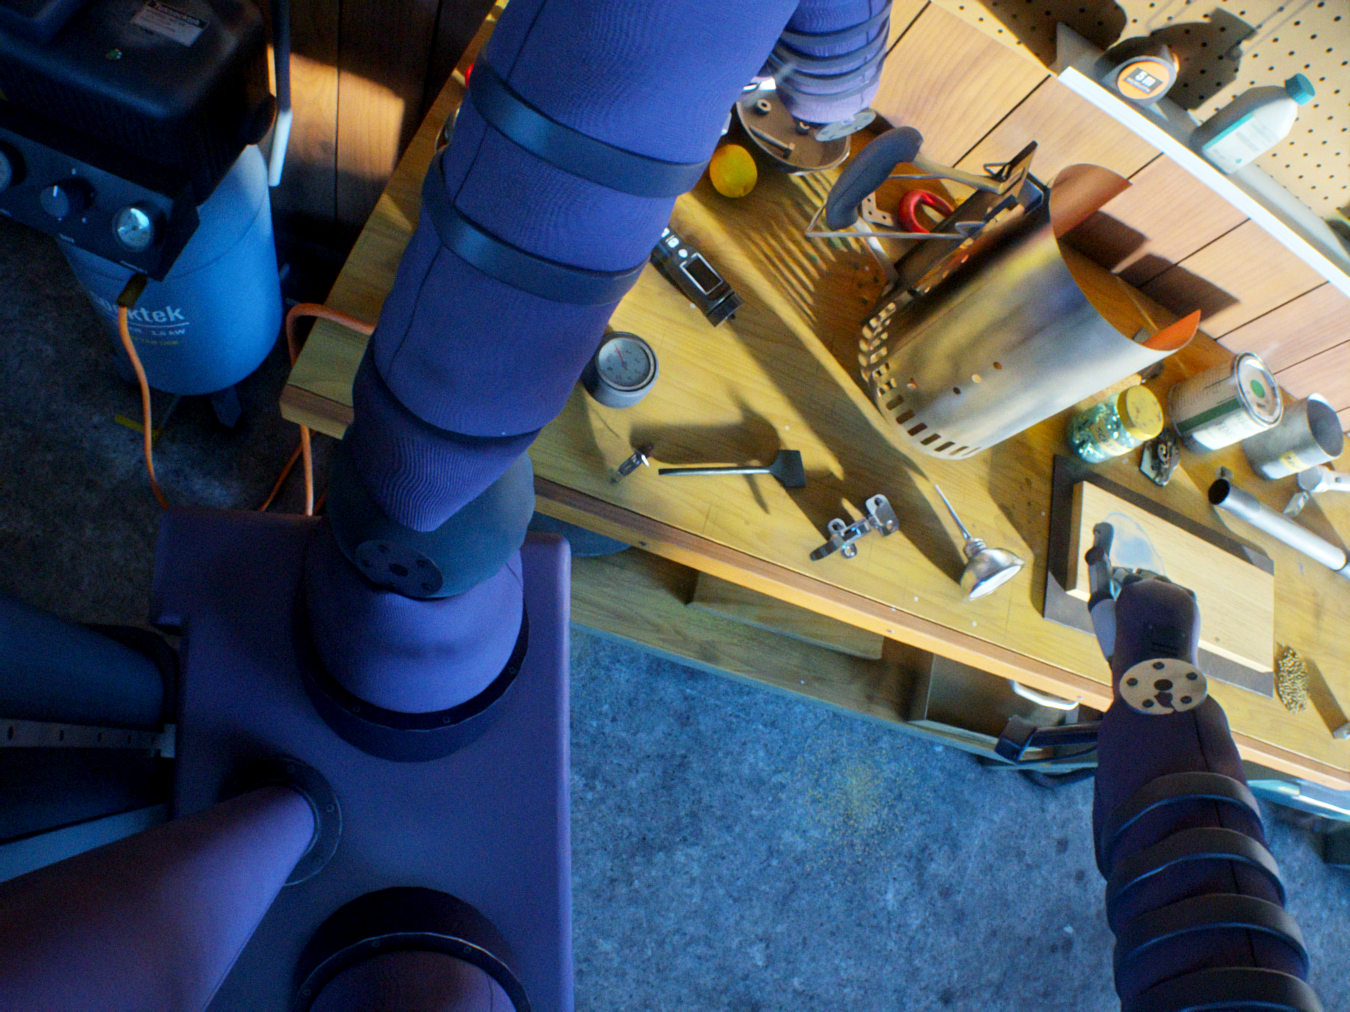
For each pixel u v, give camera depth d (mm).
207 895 192
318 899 543
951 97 967
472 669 521
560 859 610
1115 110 781
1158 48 738
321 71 1154
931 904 1791
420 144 826
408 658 491
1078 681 946
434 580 443
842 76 465
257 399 1565
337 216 1510
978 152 1037
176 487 1471
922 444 931
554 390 370
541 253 306
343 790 569
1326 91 760
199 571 570
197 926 170
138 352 1203
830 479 892
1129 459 1069
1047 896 1901
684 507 827
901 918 1758
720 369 879
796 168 951
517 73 267
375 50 1098
